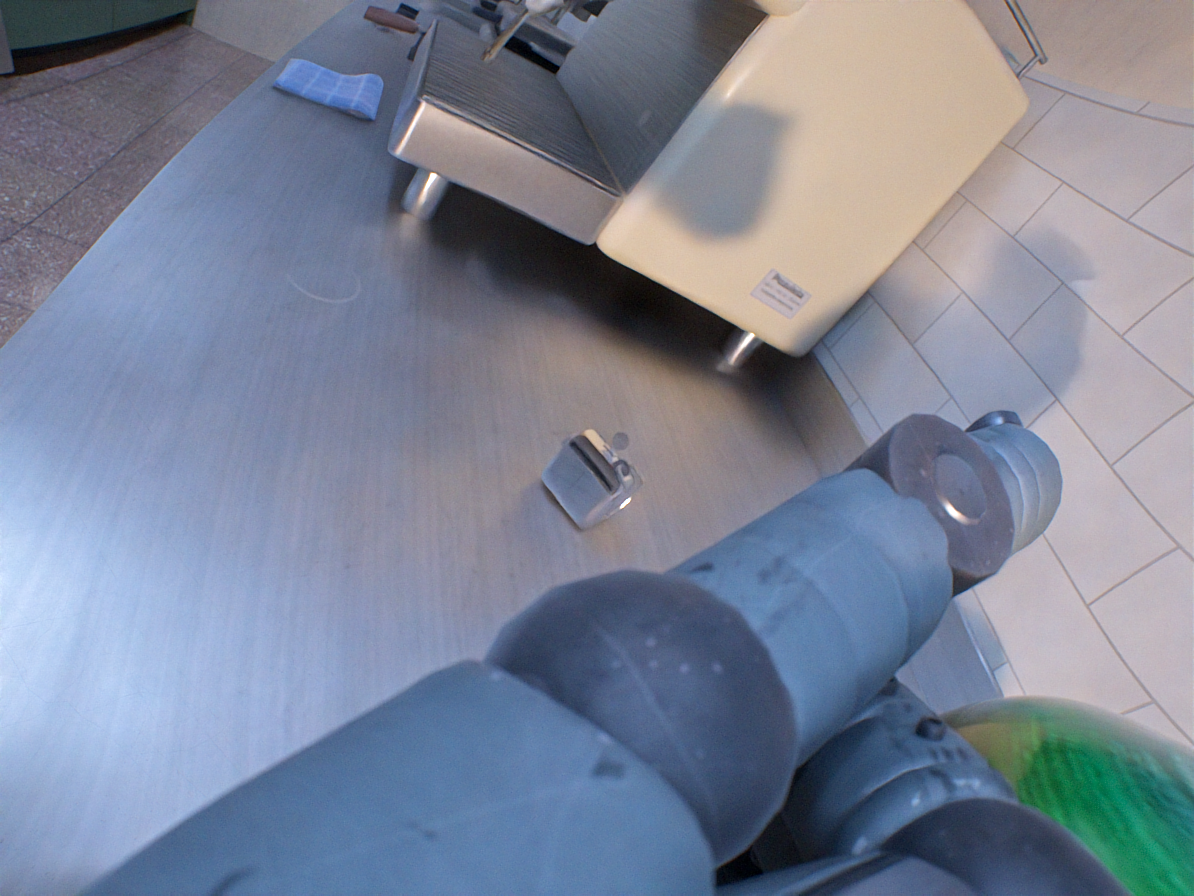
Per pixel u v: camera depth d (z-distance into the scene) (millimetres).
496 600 285
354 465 289
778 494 527
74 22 1716
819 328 621
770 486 528
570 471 338
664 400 519
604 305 581
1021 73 451
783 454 590
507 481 345
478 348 415
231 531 226
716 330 718
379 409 324
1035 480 58
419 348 378
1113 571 355
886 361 590
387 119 612
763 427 605
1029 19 515
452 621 264
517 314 476
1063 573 388
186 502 220
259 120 457
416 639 247
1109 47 446
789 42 405
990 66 427
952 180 511
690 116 456
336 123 535
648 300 656
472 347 412
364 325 362
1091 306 412
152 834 139
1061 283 439
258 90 496
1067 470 406
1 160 1338
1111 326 395
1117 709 328
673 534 400
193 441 240
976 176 534
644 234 514
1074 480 399
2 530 164
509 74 631
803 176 494
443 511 303
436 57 521
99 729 148
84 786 137
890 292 605
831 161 486
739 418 585
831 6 384
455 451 337
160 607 187
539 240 601
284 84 520
